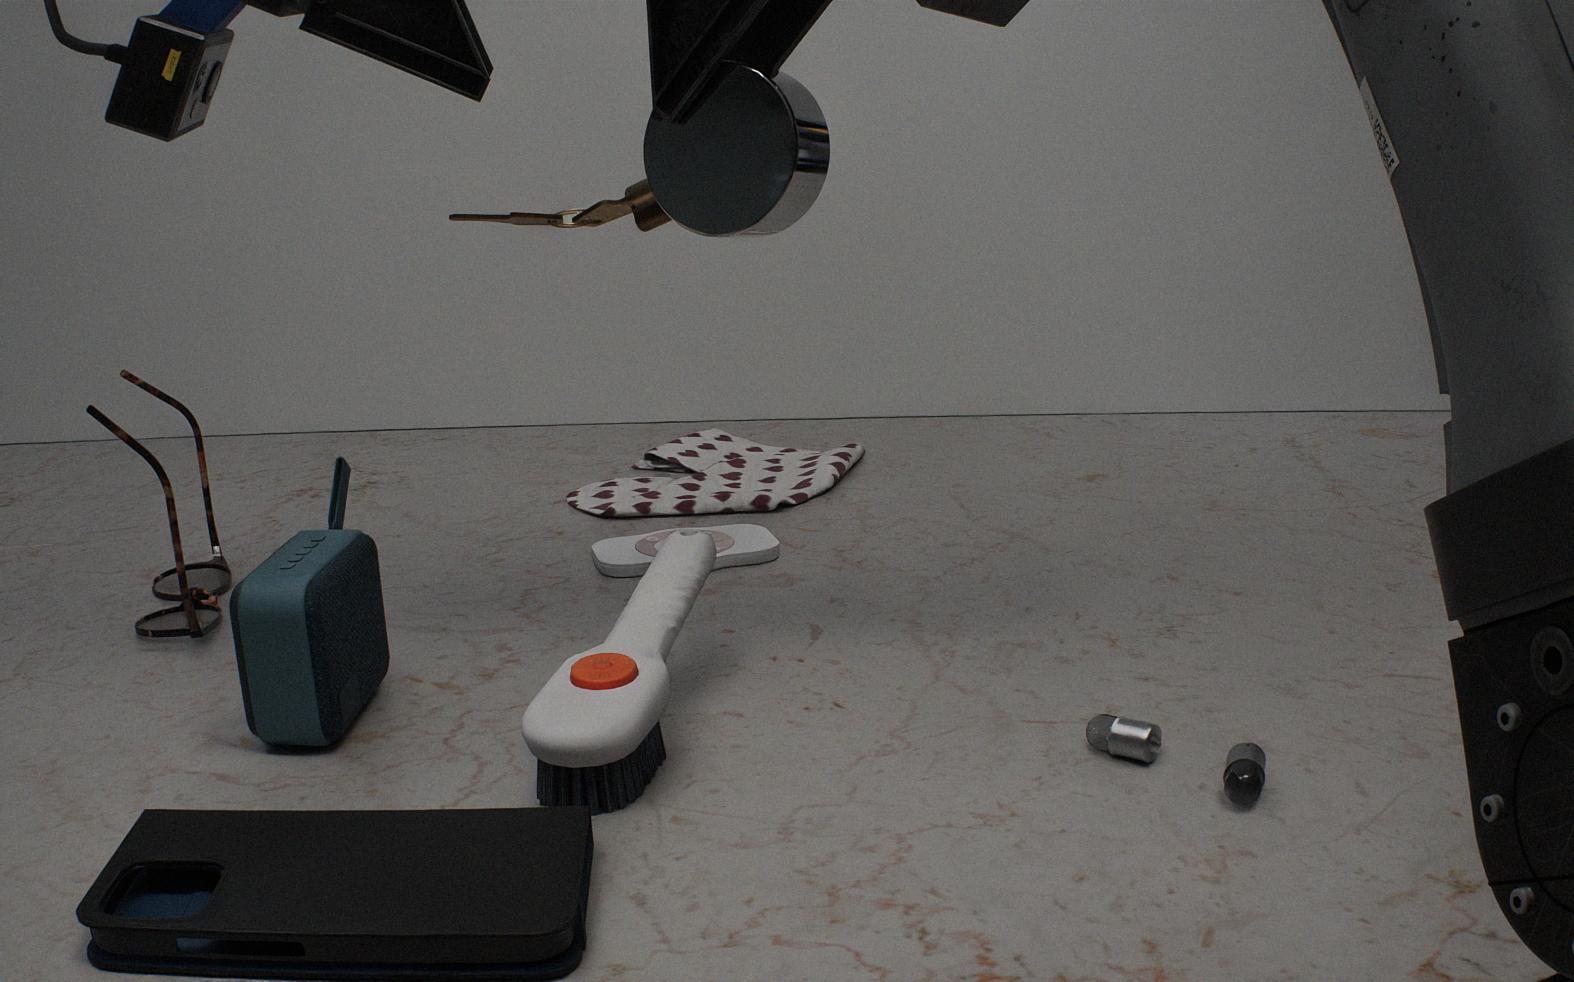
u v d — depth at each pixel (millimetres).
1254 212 1150
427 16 548
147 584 821
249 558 869
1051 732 600
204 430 1223
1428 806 510
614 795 545
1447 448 258
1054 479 997
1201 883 473
